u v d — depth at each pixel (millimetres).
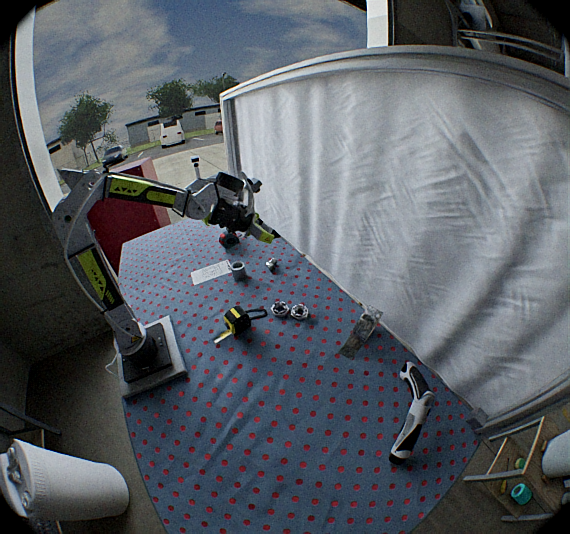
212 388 419
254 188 456
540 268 164
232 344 512
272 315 583
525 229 174
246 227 492
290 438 339
